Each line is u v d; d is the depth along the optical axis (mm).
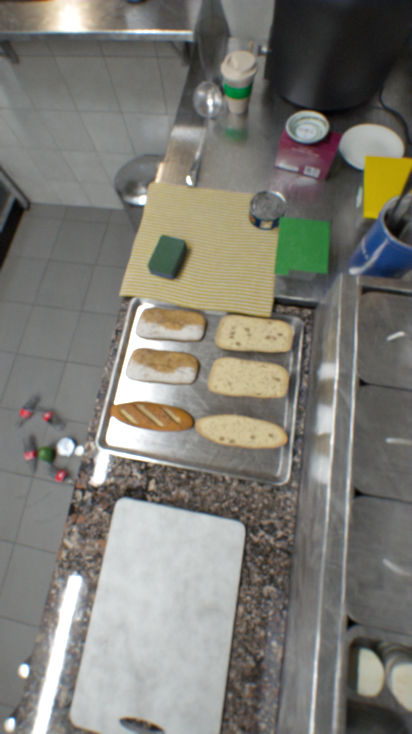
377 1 570
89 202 1839
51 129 1378
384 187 639
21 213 1910
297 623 467
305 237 635
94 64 1082
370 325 487
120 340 673
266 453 603
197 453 612
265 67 796
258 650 515
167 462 595
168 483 602
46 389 1573
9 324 1695
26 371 1610
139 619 532
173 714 490
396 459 430
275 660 509
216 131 823
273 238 714
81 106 1247
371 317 491
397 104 804
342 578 400
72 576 568
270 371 627
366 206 631
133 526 575
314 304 680
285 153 728
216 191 764
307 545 480
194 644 516
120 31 758
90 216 1860
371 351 476
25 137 1443
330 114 811
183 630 522
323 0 586
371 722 402
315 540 448
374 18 594
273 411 624
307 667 398
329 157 689
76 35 780
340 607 391
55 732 503
